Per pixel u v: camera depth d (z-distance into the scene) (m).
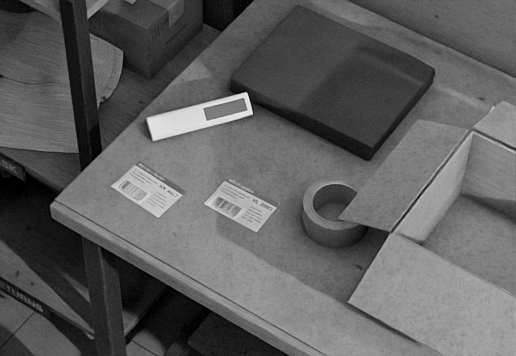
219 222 2.112
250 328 2.011
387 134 2.203
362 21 2.406
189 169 2.180
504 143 2.227
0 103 2.571
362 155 2.194
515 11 2.228
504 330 1.828
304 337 1.979
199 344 2.732
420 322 1.853
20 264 2.901
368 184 2.010
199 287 2.033
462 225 2.112
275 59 2.286
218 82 2.305
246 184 2.162
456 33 2.341
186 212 2.123
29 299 2.859
